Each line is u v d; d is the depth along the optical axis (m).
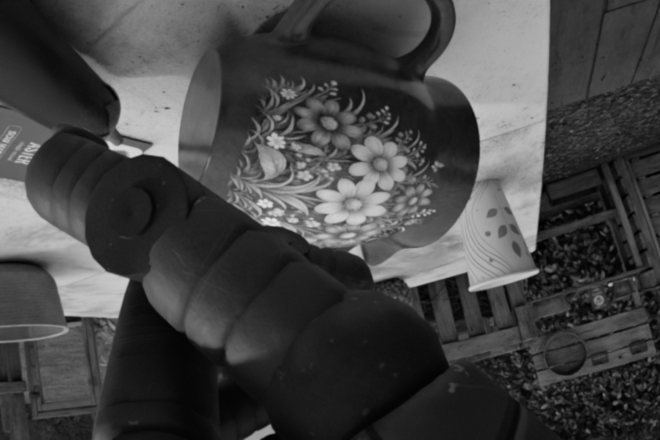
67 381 9.877
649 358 3.969
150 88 0.241
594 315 4.417
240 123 0.174
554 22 1.502
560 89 2.006
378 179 0.194
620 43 1.696
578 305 4.490
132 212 0.051
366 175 0.190
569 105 2.202
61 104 0.174
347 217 0.200
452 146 0.218
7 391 2.501
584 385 4.408
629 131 2.742
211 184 0.187
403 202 0.209
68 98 0.175
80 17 0.180
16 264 0.434
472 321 2.901
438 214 0.228
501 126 0.387
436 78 0.242
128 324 0.057
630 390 4.041
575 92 2.061
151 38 0.205
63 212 0.056
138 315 0.059
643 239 3.041
